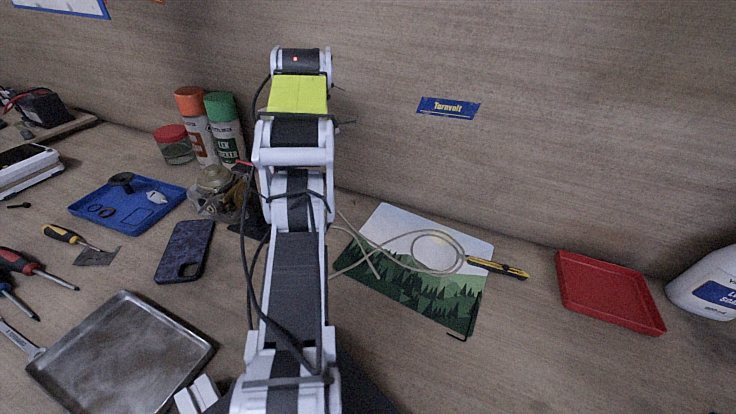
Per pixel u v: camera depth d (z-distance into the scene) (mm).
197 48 623
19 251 521
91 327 421
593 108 422
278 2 499
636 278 535
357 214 646
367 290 498
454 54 448
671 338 455
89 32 715
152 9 604
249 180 366
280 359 213
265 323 237
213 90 679
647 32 352
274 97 320
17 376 369
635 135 422
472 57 441
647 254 526
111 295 465
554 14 375
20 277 480
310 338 239
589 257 552
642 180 455
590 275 543
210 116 621
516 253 580
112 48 719
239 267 521
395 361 411
